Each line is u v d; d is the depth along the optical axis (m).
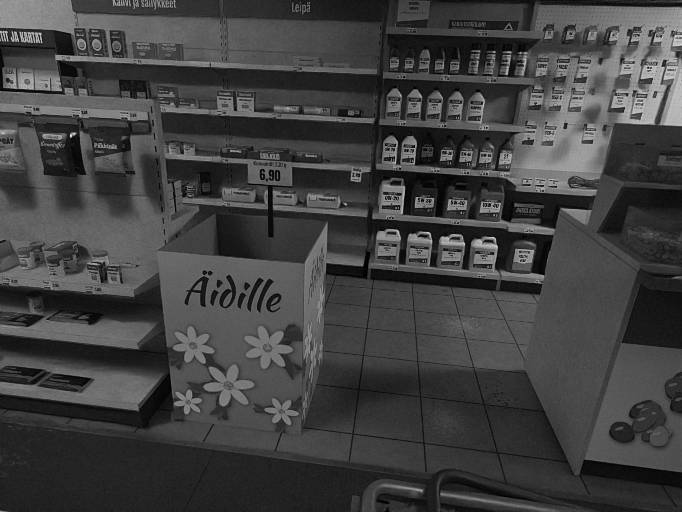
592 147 3.224
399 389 2.139
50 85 3.523
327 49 3.222
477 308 3.009
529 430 1.914
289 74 3.315
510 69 2.906
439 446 1.801
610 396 1.535
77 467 1.625
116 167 1.601
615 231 1.691
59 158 1.608
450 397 2.099
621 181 1.512
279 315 1.637
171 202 1.967
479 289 3.313
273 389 1.760
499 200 3.134
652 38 2.862
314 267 1.788
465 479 0.295
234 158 3.251
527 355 2.292
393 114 3.027
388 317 2.828
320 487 1.589
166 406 1.952
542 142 3.152
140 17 3.309
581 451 1.631
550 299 2.048
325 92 3.328
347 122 3.058
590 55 3.024
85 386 1.836
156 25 3.314
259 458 1.700
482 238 3.224
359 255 3.492
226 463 1.671
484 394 2.133
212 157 3.278
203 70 3.385
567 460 1.764
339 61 3.240
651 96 3.064
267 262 1.567
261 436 1.808
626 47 2.982
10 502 1.481
